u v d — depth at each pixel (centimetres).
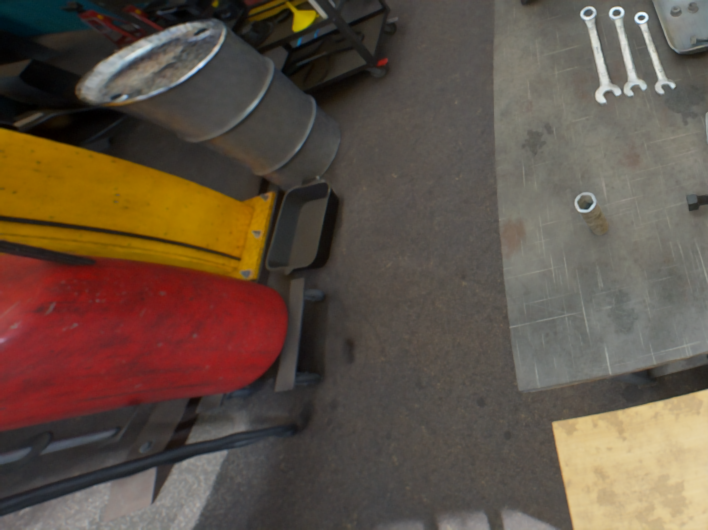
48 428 138.9
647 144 62.4
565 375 48.3
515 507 111.2
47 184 115.3
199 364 101.8
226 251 152.6
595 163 61.9
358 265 158.0
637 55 71.1
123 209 126.0
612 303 52.1
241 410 132.3
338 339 142.9
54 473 131.0
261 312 118.6
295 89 167.0
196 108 127.7
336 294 152.5
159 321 93.5
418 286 151.1
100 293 86.9
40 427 139.5
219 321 105.2
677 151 61.3
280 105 154.7
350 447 122.7
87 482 86.8
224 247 152.1
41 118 217.9
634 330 50.2
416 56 214.9
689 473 45.5
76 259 86.7
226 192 188.6
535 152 64.0
